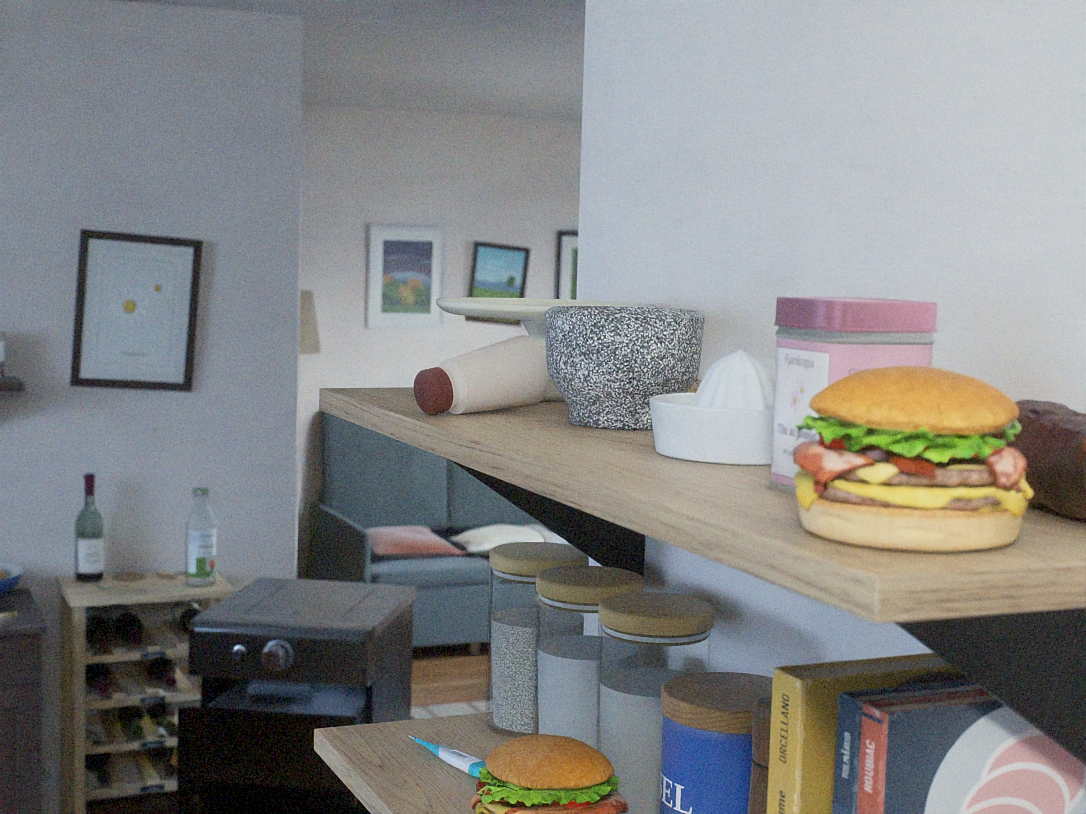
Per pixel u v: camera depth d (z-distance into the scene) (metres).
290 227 4.663
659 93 1.544
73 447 4.478
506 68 5.788
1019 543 0.793
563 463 1.042
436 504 7.739
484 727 1.590
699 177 1.473
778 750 0.961
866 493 0.757
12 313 4.376
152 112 4.472
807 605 1.314
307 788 3.769
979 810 0.909
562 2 4.215
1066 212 1.028
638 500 0.913
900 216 1.191
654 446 1.148
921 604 0.711
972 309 1.116
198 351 4.591
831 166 1.274
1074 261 1.022
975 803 0.908
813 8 1.295
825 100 1.281
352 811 4.402
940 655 0.842
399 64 5.761
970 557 0.751
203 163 4.543
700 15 1.467
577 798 1.234
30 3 4.313
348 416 1.447
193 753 3.800
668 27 1.525
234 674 3.857
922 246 1.167
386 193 7.672
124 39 4.421
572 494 0.997
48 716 4.525
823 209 1.285
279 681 3.874
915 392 0.764
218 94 4.540
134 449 4.546
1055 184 1.037
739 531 0.810
